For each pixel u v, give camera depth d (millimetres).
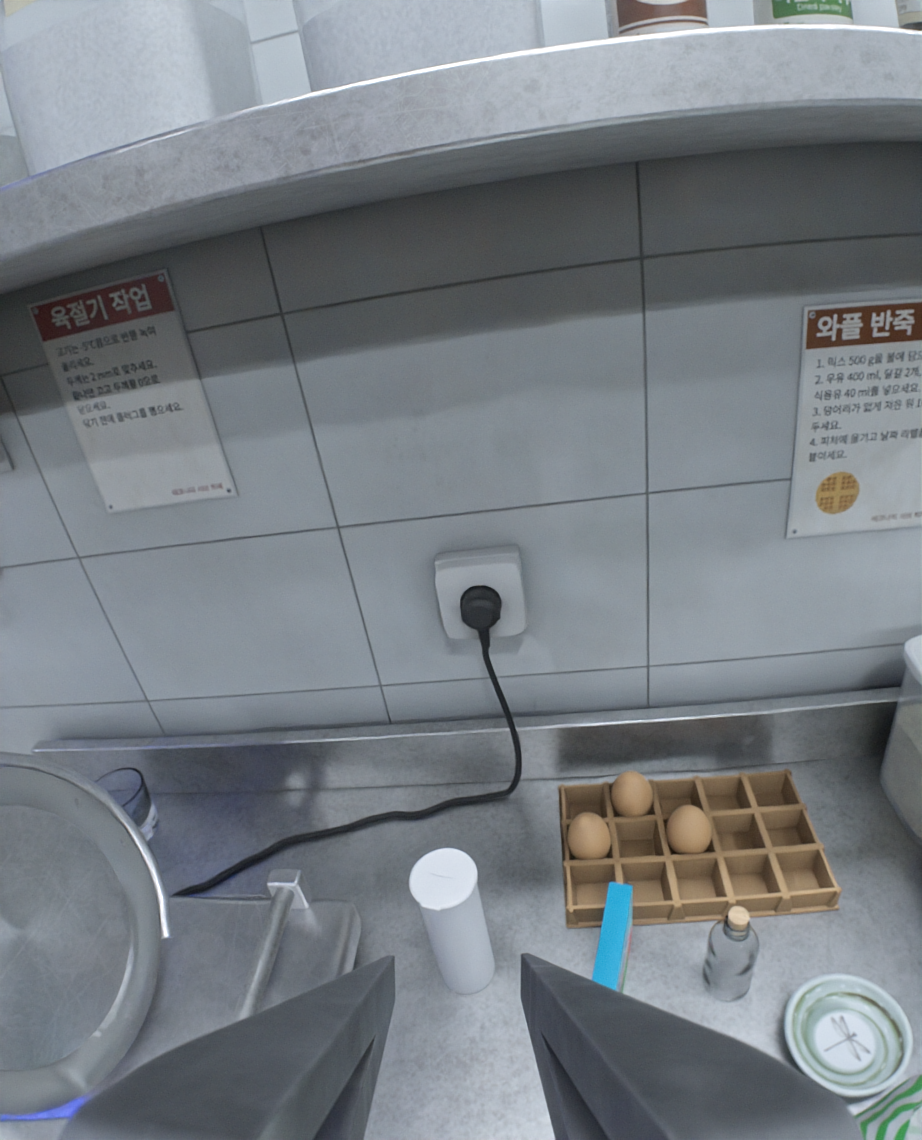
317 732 734
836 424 536
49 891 452
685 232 475
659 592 637
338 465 595
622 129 237
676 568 622
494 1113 443
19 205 246
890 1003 436
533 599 652
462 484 595
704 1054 71
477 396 553
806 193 452
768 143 392
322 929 536
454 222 486
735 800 653
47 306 535
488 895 610
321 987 101
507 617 623
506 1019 505
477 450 578
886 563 600
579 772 715
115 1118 54
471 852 656
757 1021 468
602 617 657
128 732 801
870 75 201
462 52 268
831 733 661
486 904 602
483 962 516
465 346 533
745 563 613
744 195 458
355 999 96
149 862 539
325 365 550
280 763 746
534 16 273
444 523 617
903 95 203
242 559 656
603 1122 72
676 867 584
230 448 595
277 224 495
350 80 278
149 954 497
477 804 710
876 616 631
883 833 588
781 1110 56
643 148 342
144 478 615
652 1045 75
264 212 362
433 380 549
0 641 743
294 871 548
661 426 554
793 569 612
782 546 601
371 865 660
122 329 543
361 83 220
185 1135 54
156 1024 475
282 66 437
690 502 587
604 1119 71
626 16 283
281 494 615
